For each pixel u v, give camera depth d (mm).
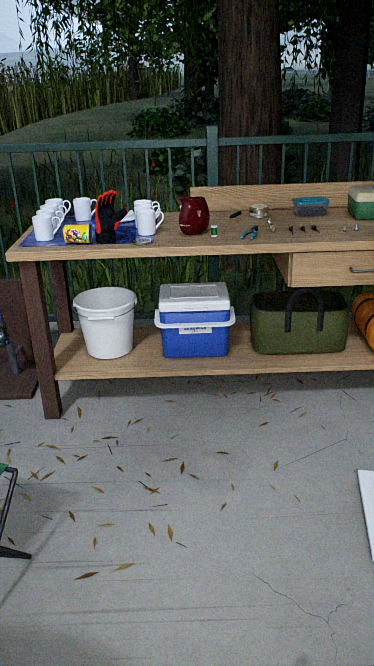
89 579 1747
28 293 2291
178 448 2339
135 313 3263
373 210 2444
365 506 1902
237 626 1584
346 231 2309
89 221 2591
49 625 1605
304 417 2518
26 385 2793
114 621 1610
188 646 1534
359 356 2559
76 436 2438
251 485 2118
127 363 2564
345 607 1630
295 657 1496
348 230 2322
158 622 1603
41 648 1541
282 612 1621
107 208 2207
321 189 2663
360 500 2028
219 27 3985
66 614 1636
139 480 2163
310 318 2518
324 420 2492
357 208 2445
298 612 1619
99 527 1946
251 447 2331
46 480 2179
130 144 2849
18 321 2929
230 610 1632
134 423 2515
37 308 2320
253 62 3923
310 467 2203
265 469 2200
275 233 2313
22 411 2632
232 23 3868
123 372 2489
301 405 2608
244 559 1800
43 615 1635
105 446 2367
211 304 2471
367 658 1488
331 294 2713
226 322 2501
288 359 2553
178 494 2085
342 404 2606
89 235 2233
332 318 2519
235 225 2451
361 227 2358
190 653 1515
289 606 1638
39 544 1883
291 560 1791
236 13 3829
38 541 1895
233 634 1562
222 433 2426
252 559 1799
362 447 2308
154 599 1674
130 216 2568
